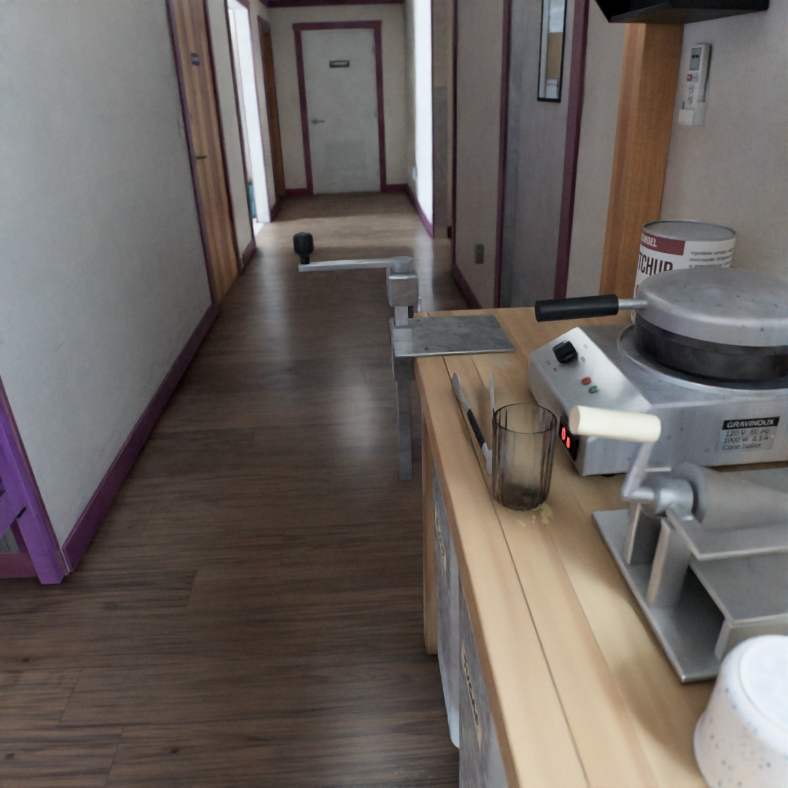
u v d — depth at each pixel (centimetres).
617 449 68.5
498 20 289.9
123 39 260.2
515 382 95.2
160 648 164.4
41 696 150.7
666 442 68.6
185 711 147.0
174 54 336.3
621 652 49.6
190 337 346.0
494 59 303.7
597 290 190.8
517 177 294.5
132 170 267.3
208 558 196.6
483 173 348.8
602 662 48.8
